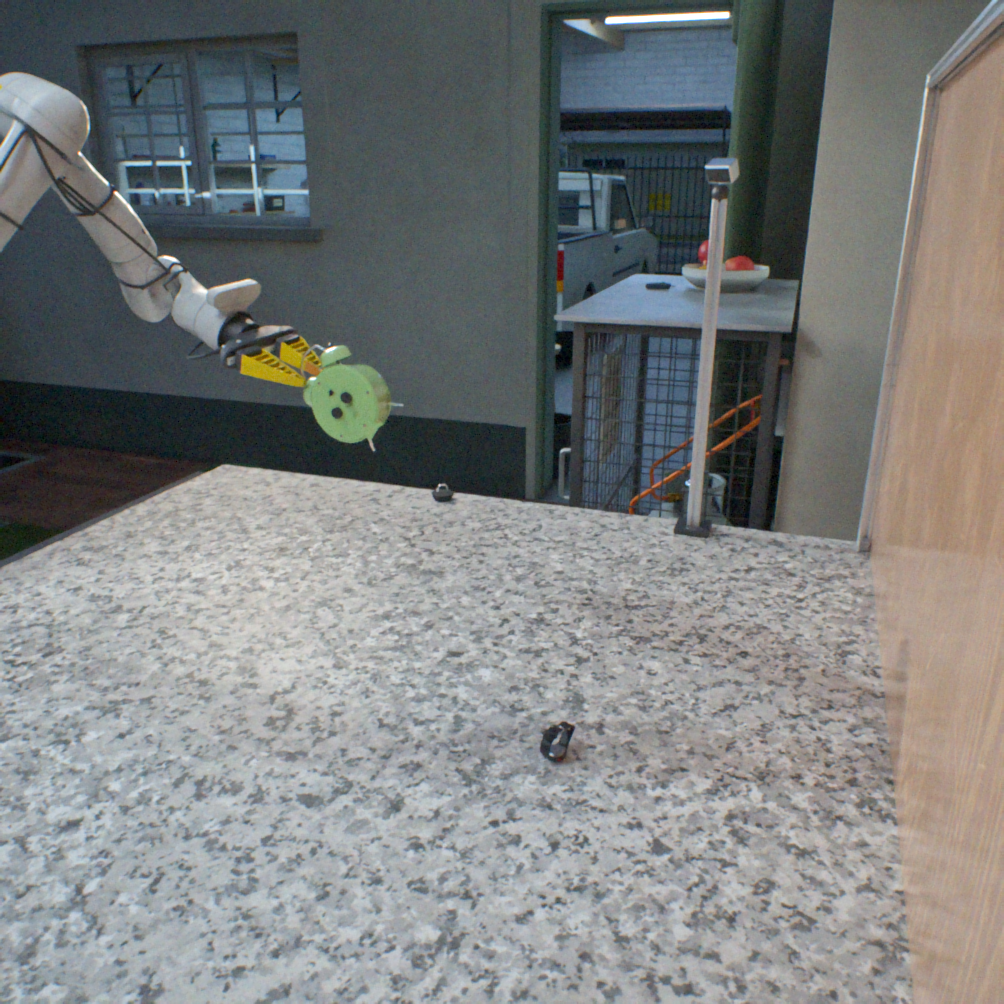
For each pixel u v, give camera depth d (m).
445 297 3.887
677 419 5.473
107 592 1.283
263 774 0.890
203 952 0.683
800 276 3.402
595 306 1.992
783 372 2.145
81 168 1.088
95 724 0.971
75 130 1.076
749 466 3.714
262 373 1.236
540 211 3.631
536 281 3.735
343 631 1.175
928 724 0.731
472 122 3.596
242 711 0.996
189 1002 0.640
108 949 0.684
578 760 0.914
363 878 0.758
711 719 0.985
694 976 0.664
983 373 0.685
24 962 0.671
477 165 3.649
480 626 1.190
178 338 4.405
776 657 1.114
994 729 0.519
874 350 1.787
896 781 0.861
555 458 4.310
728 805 0.848
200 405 4.491
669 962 0.676
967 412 0.732
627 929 0.707
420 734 0.956
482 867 0.770
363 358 4.116
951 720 0.643
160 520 1.557
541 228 3.653
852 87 1.645
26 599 1.260
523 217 3.649
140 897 0.735
